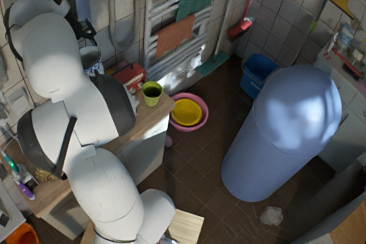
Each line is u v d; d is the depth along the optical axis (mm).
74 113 436
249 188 1779
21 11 600
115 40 1237
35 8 612
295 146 1274
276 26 2208
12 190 1392
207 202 1935
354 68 1563
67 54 428
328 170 2160
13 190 1400
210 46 2221
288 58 2310
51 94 436
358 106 1609
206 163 2096
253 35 2448
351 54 1698
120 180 456
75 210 1339
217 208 1918
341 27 1738
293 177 2100
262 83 2269
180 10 1380
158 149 1705
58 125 428
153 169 1906
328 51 1684
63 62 421
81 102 443
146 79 1400
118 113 457
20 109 1045
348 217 1132
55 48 420
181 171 2042
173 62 1744
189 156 2113
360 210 1152
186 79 2295
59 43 430
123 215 487
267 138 1371
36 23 461
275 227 1870
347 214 1214
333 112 1181
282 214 1927
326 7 1742
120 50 1308
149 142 1511
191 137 2201
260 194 1816
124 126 474
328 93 1180
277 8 2091
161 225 647
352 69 1565
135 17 1219
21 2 598
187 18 1493
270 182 1633
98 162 441
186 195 1949
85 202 444
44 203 1015
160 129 1509
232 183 1893
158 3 1379
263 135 1381
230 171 1863
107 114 453
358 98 1579
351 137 1787
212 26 2012
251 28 2417
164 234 979
